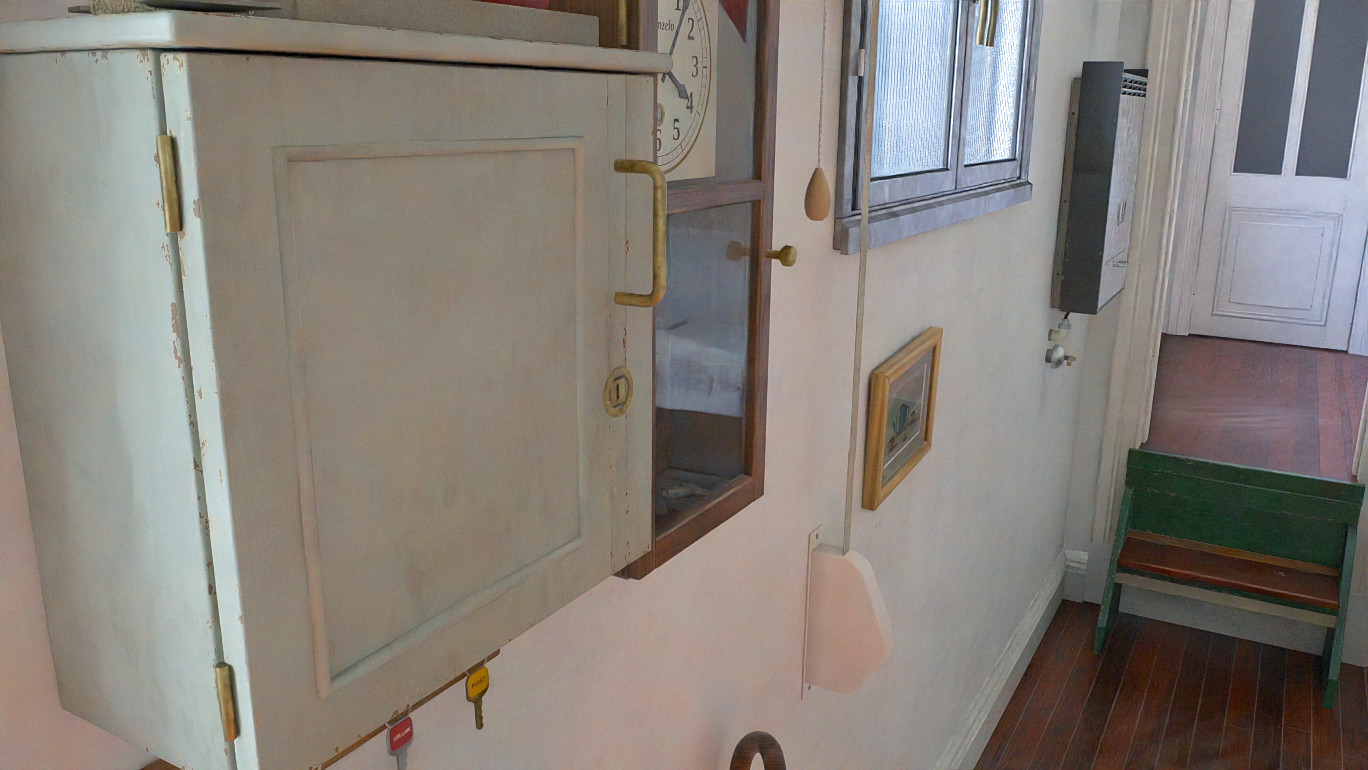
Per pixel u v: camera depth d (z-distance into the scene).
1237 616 3.170
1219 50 4.545
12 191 0.454
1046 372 2.747
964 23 1.674
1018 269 2.298
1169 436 3.337
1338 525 2.966
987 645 2.574
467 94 0.515
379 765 0.750
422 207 0.499
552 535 0.630
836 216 1.341
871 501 1.583
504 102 0.539
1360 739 2.659
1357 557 2.978
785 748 1.457
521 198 0.561
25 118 0.438
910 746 2.058
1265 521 3.060
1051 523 3.153
